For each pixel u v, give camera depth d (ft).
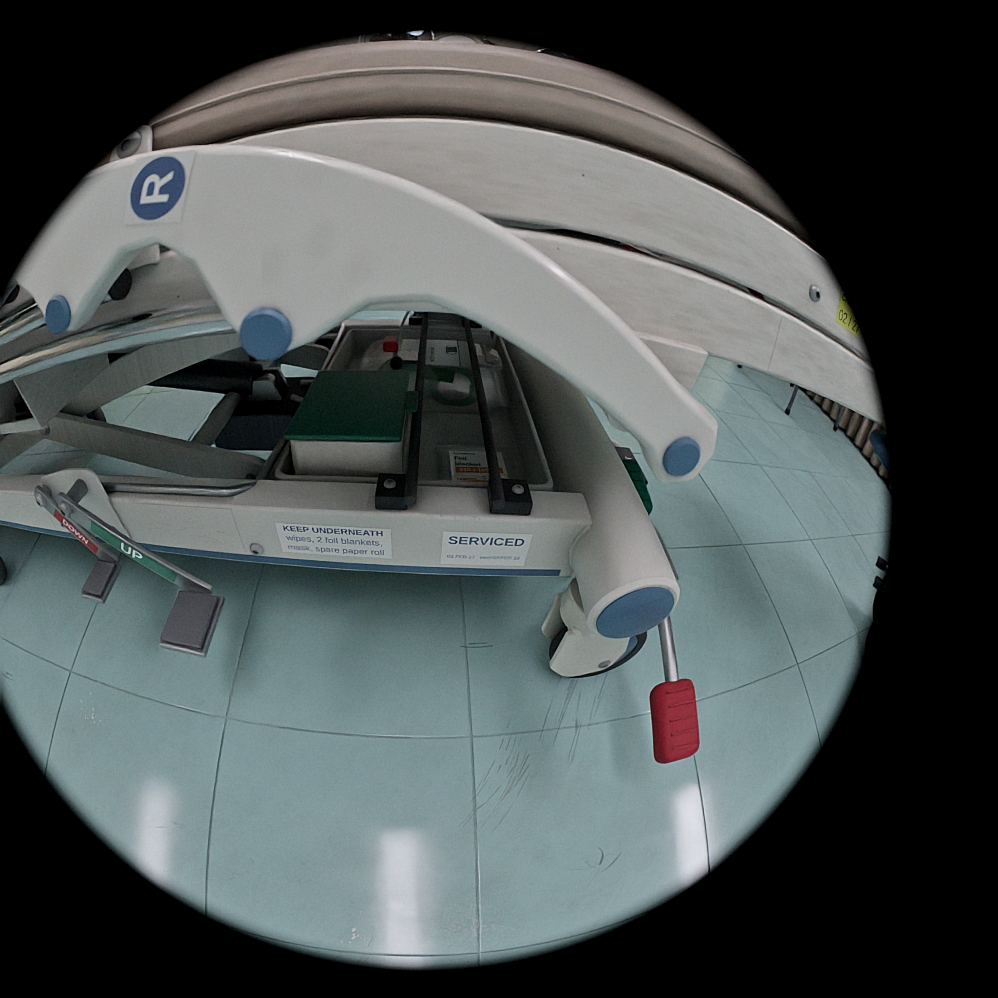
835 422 3.992
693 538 2.286
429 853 1.083
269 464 1.319
